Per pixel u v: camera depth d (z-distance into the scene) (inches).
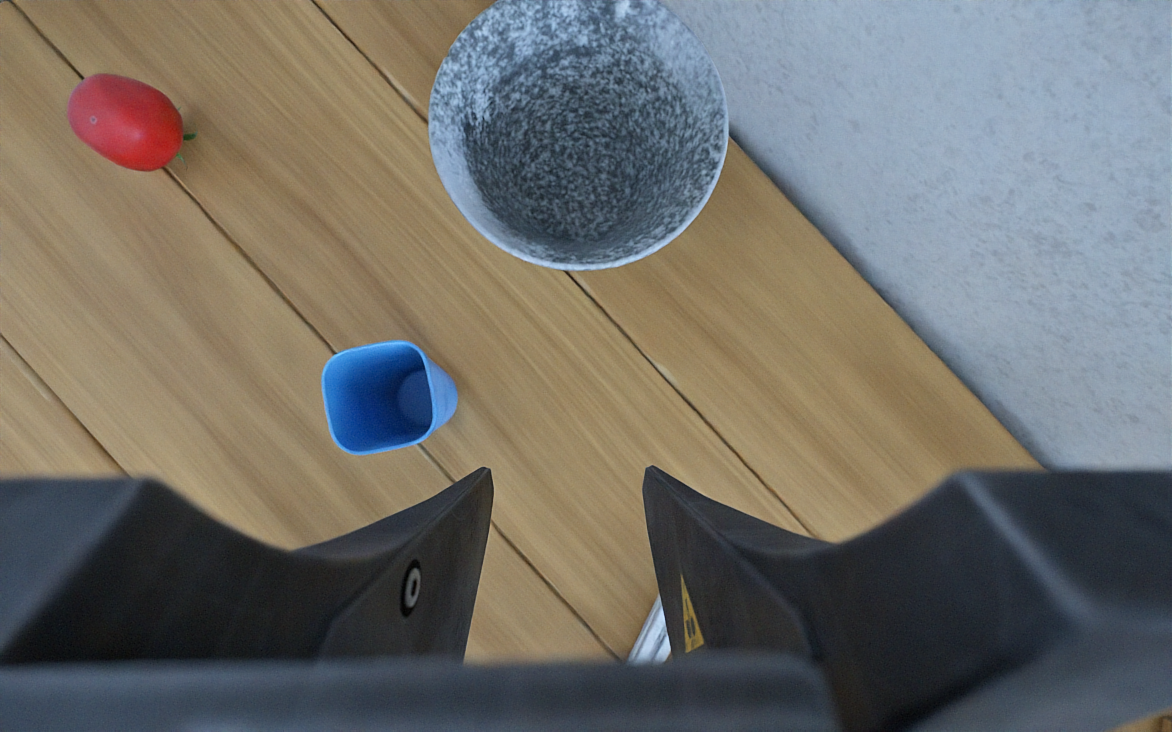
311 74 15.99
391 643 2.76
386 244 15.78
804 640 2.11
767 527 3.32
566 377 15.74
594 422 15.69
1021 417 16.34
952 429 16.04
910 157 12.54
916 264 15.04
